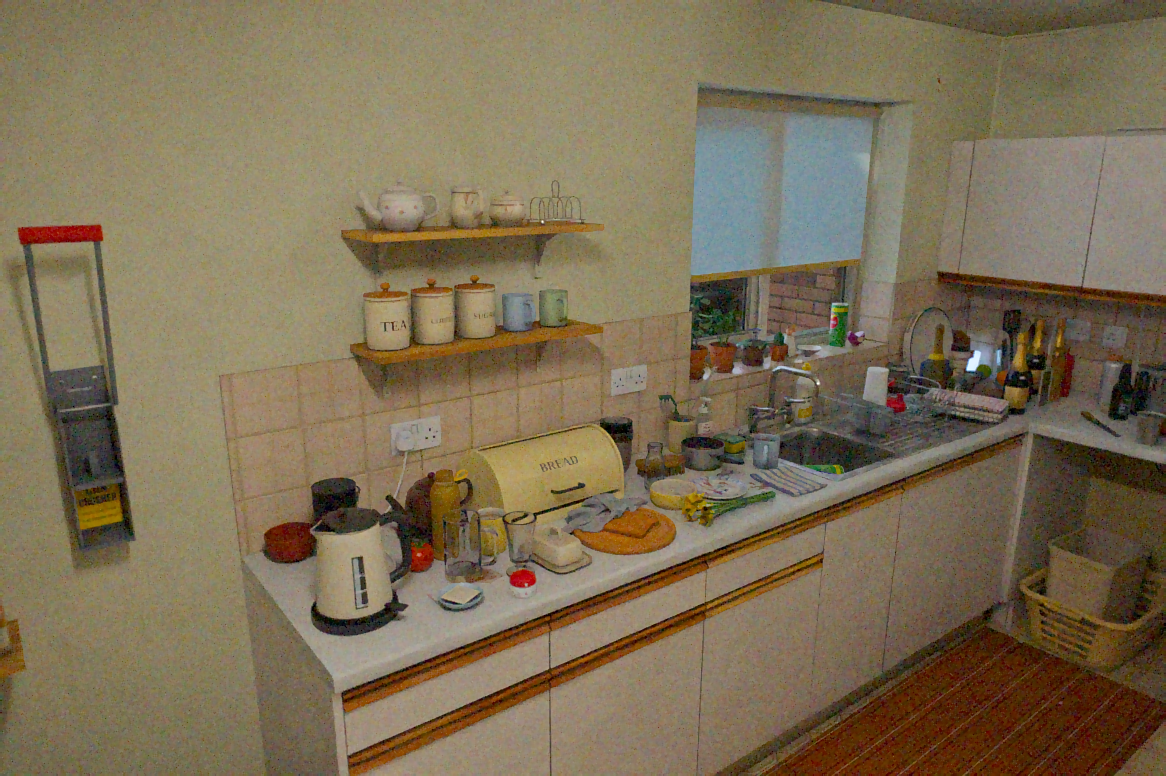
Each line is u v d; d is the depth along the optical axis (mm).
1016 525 3193
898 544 2712
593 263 2454
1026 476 3132
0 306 1599
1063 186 3149
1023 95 3504
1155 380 3068
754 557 2248
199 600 1956
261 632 1938
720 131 2856
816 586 2467
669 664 2125
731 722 2350
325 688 1571
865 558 2604
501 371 2330
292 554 1926
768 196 3075
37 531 1720
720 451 2557
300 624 1693
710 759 2327
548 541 1943
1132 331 3308
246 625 2041
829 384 3297
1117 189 3005
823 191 3262
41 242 1490
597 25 2284
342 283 2002
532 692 1851
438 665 1683
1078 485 3465
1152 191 2919
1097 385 3444
